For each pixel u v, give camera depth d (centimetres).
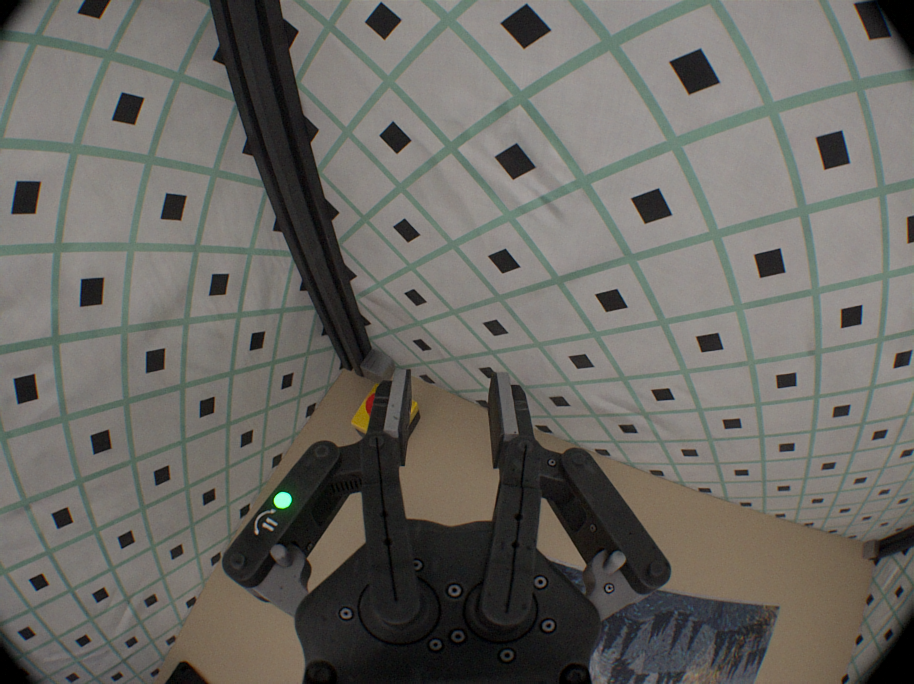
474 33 16.5
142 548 26.3
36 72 6.3
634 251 23.5
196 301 28.5
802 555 33.8
